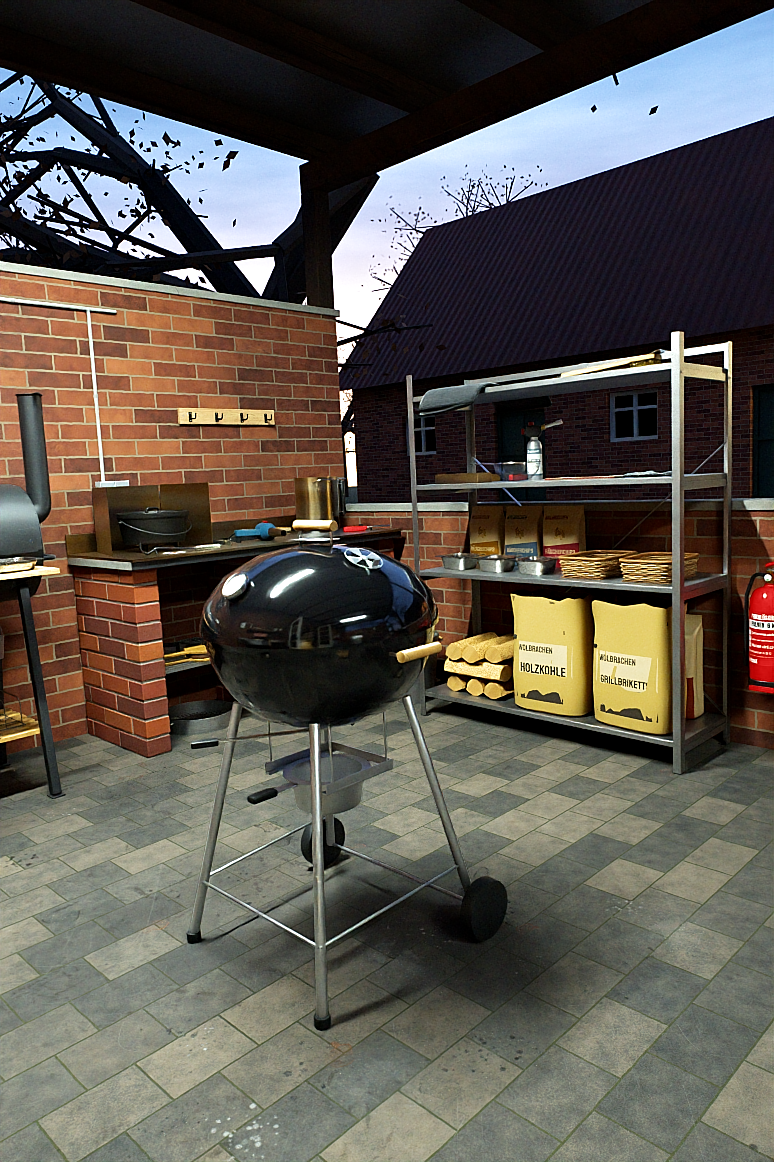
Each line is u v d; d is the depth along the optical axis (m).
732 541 3.280
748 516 3.224
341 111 4.420
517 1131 1.448
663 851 2.461
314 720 1.848
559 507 3.712
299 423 4.737
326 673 1.759
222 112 4.219
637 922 2.088
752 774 3.024
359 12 3.483
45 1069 1.660
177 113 4.043
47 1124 1.515
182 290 4.146
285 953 2.025
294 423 4.711
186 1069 1.641
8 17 3.397
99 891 2.381
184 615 4.267
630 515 3.577
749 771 3.054
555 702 3.438
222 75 3.967
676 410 2.893
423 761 2.027
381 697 1.855
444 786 3.050
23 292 3.605
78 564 3.715
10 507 3.049
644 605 3.090
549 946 2.002
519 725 3.730
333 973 1.934
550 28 3.499
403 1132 1.458
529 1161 1.384
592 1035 1.683
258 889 2.349
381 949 2.023
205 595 4.351
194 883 2.402
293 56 3.545
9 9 3.341
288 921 2.171
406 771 3.222
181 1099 1.561
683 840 2.526
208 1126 1.493
